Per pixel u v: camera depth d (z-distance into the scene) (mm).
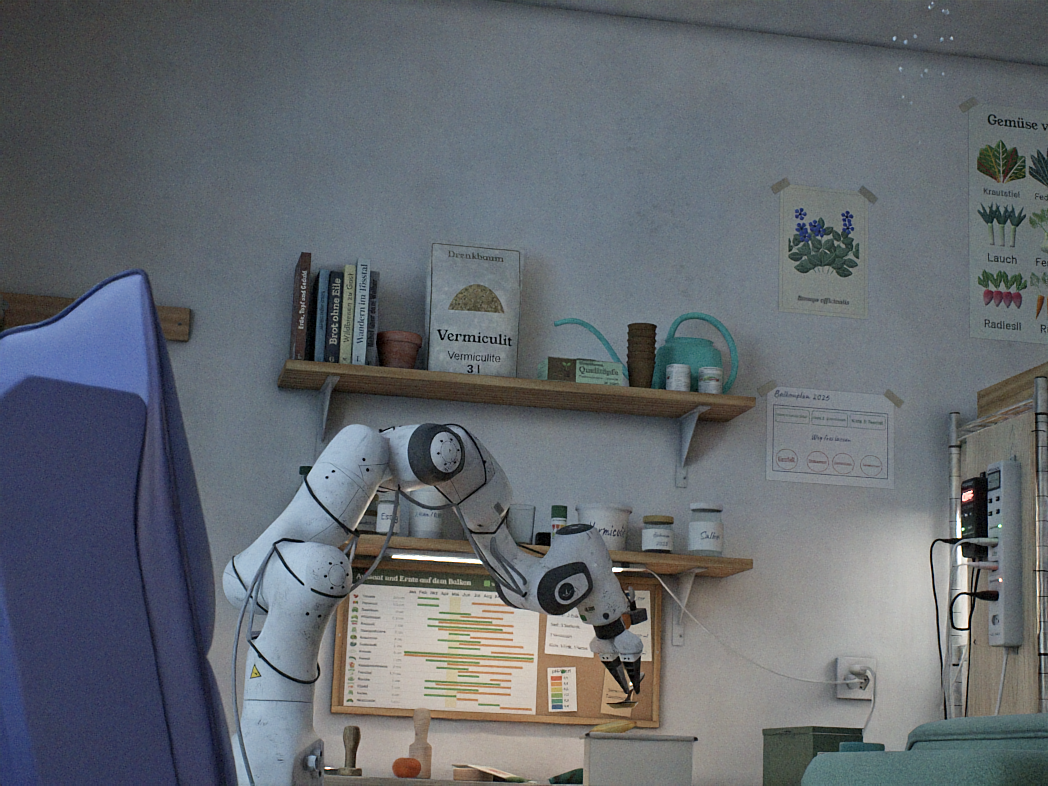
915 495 4348
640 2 4333
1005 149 4551
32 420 1295
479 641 4076
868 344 4391
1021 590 3901
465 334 4081
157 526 1347
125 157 4119
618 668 3604
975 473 4159
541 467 4182
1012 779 1824
